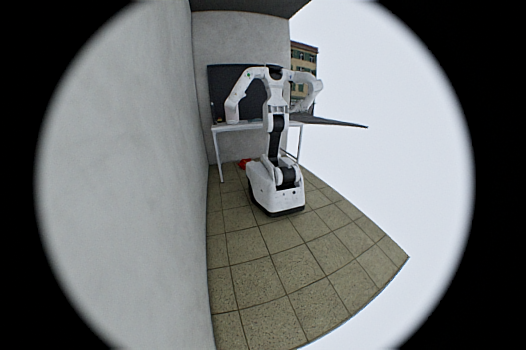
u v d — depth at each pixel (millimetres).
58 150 72
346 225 1026
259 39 1372
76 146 108
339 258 775
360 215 1105
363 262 704
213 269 772
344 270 691
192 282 485
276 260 825
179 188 648
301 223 1102
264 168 1239
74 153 105
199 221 927
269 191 1054
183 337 227
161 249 345
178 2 401
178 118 755
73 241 83
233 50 1402
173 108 657
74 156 105
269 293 635
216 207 1326
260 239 985
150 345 113
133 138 290
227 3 833
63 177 83
